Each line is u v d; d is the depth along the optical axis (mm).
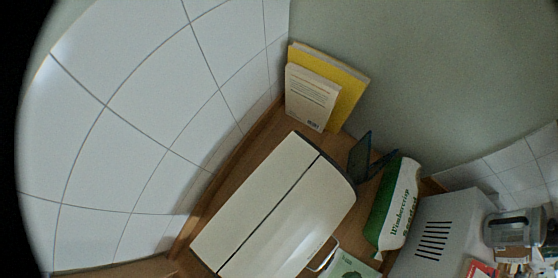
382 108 442
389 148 572
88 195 96
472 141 312
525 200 244
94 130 93
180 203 341
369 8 236
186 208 377
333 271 409
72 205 68
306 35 368
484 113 238
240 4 198
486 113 234
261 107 506
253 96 426
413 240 445
